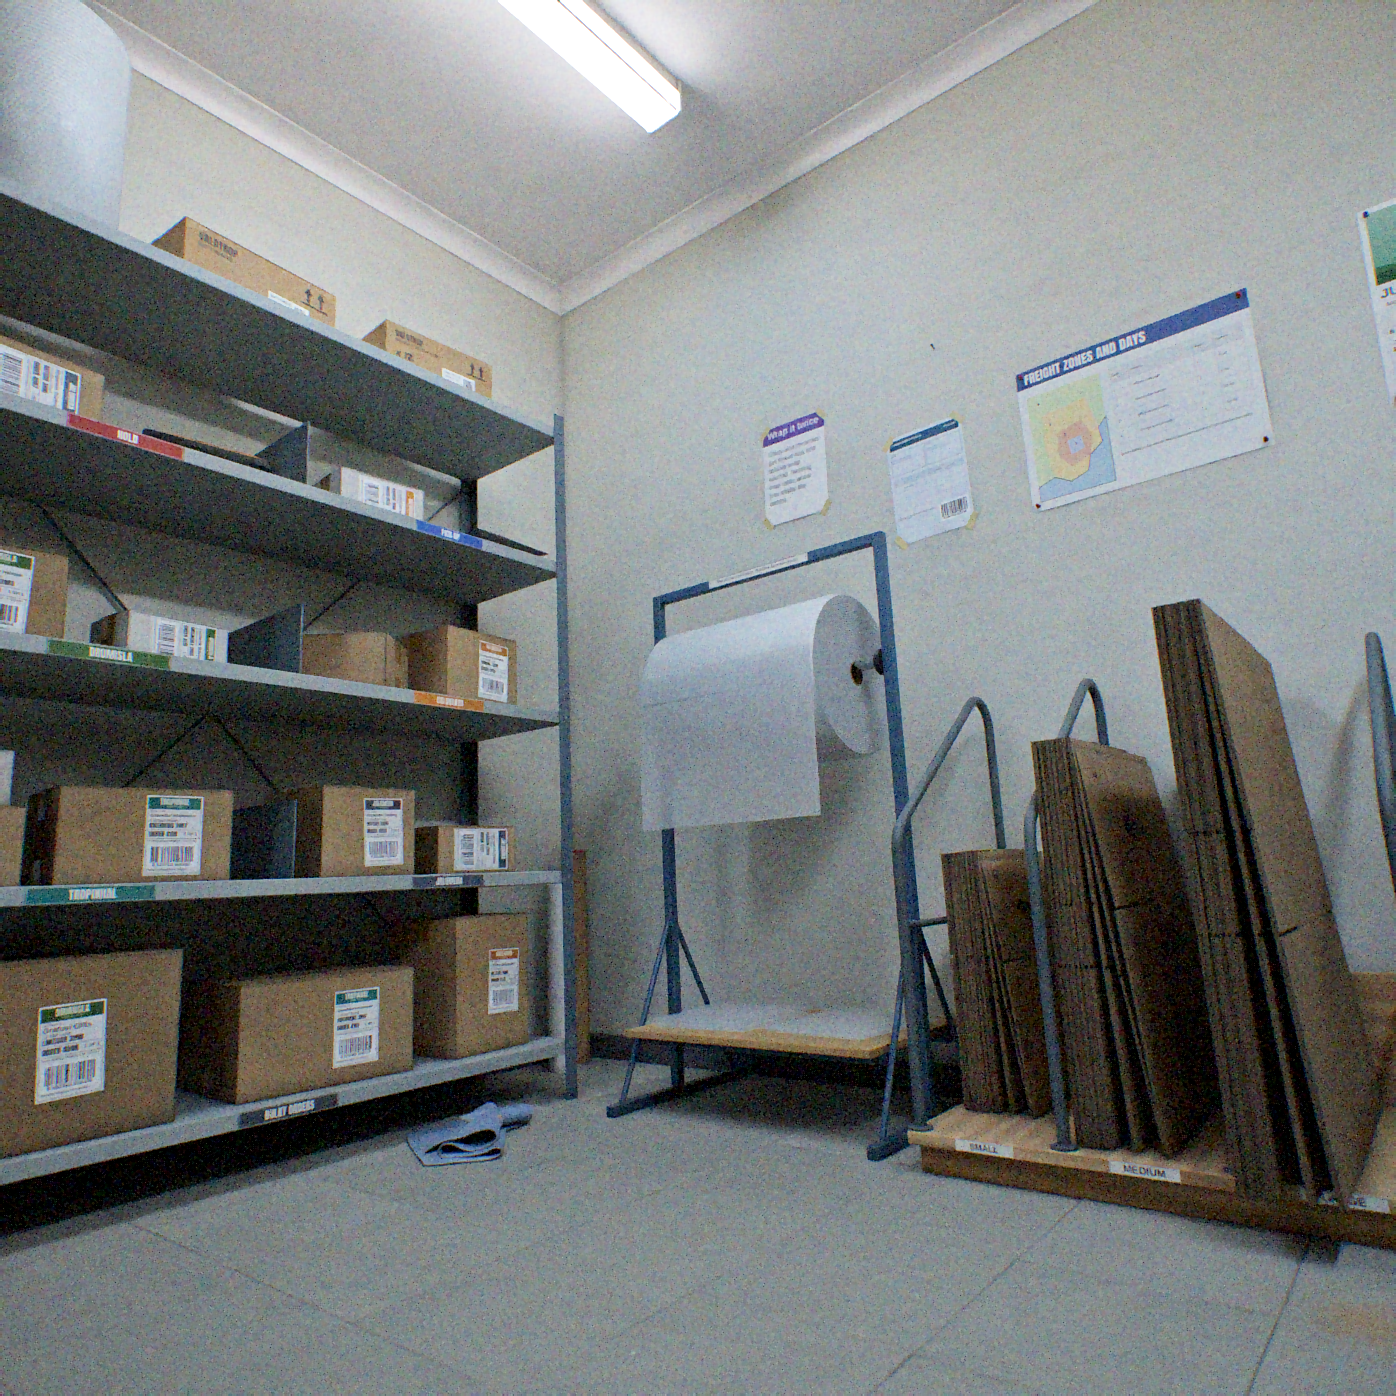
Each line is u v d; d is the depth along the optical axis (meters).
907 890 1.995
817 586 2.606
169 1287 1.308
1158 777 2.001
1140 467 2.100
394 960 2.328
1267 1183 1.234
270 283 2.127
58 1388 1.047
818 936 2.472
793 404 2.734
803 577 2.639
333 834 2.039
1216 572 1.978
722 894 2.684
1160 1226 1.359
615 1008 2.886
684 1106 2.218
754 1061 2.533
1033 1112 1.691
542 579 2.651
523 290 3.313
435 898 2.657
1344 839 1.784
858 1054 1.817
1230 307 2.022
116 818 1.741
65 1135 1.552
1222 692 1.338
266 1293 1.272
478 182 2.868
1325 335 1.904
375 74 2.474
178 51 2.381
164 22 2.301
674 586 2.942
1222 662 1.398
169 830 1.801
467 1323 1.158
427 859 2.301
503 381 3.179
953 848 2.268
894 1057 1.836
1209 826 1.329
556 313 3.435
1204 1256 1.250
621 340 3.234
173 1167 1.904
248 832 2.041
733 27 2.386
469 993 2.229
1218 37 2.106
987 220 2.412
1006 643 2.246
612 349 3.258
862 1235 1.378
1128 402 2.129
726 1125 2.028
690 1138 1.939
